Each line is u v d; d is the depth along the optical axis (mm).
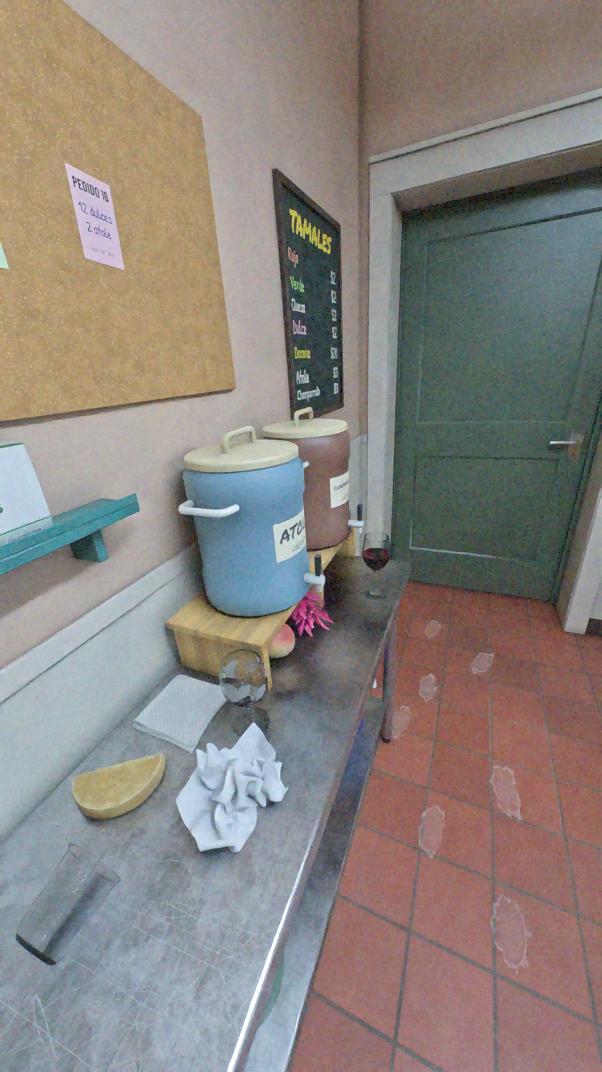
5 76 454
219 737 684
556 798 1291
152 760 619
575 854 1145
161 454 765
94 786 588
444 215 1764
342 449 968
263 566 738
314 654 863
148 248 667
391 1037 860
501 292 1804
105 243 592
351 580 1146
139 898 480
